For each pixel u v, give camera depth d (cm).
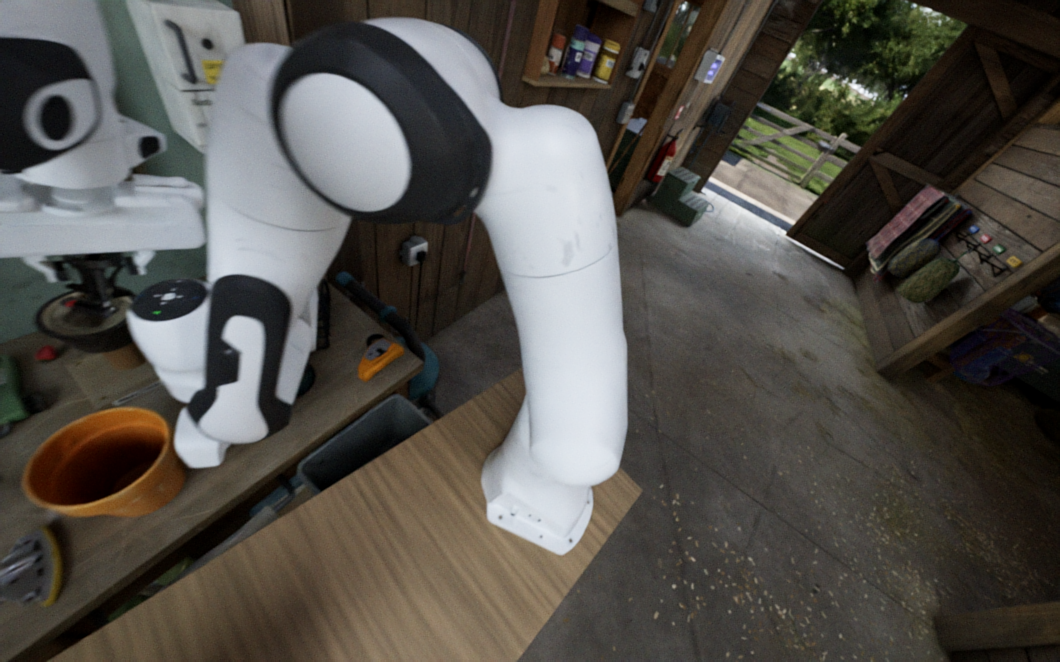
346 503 55.4
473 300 215.6
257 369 33.6
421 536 55.3
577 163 23.3
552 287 27.9
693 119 416.7
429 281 163.7
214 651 40.4
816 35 2225.4
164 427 49.2
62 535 45.2
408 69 16.7
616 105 216.3
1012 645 139.5
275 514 60.9
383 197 19.1
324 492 55.5
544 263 26.5
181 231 40.7
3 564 40.5
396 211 20.1
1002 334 283.2
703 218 476.7
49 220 32.2
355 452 79.9
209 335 30.2
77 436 45.0
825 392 277.0
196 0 51.1
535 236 25.3
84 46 25.0
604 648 124.4
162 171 63.8
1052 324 353.3
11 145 20.9
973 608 178.5
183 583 43.5
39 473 40.7
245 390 34.9
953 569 192.8
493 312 228.7
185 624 41.1
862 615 159.5
